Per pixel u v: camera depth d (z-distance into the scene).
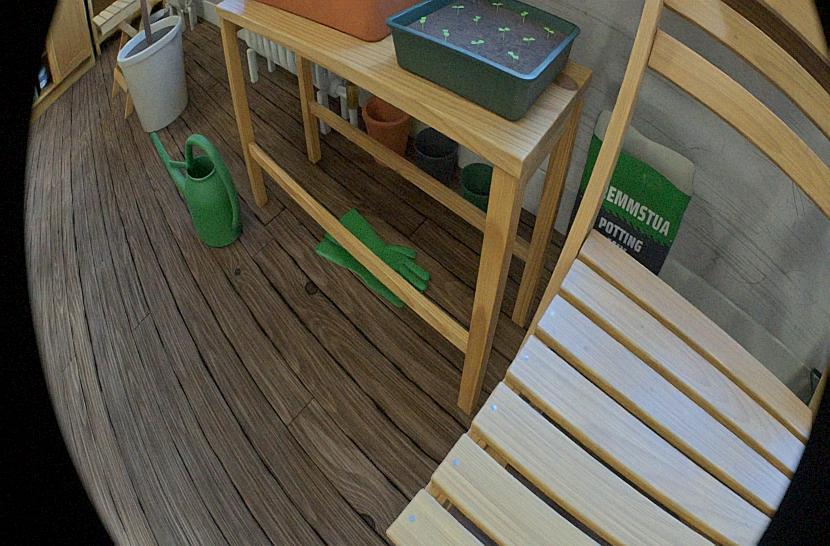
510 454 0.261
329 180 1.143
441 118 0.437
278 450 0.645
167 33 1.253
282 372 0.754
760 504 0.193
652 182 0.660
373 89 0.492
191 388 0.690
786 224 0.566
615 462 0.253
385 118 1.217
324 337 0.819
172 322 0.785
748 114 0.311
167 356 0.725
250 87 1.505
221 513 0.536
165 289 0.843
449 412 0.731
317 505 0.589
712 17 0.329
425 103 0.446
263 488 0.590
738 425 0.250
